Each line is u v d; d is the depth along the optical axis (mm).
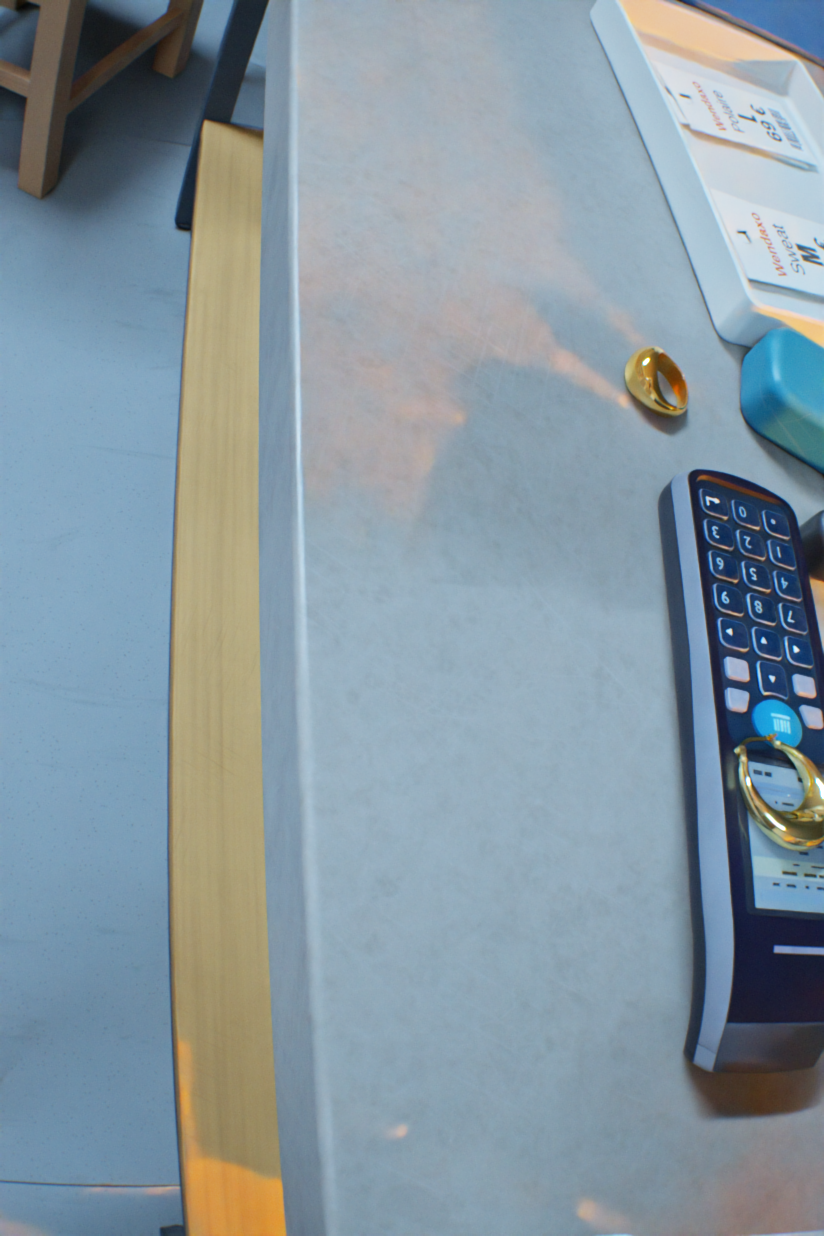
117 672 1126
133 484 1235
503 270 301
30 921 973
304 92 307
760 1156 207
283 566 242
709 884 210
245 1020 809
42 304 1298
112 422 1261
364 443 253
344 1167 177
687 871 234
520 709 237
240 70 1186
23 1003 934
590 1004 211
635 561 270
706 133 382
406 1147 183
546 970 211
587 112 363
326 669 223
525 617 248
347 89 316
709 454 300
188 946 819
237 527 1011
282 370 265
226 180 1216
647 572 269
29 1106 888
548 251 314
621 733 244
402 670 230
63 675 1100
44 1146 874
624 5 399
